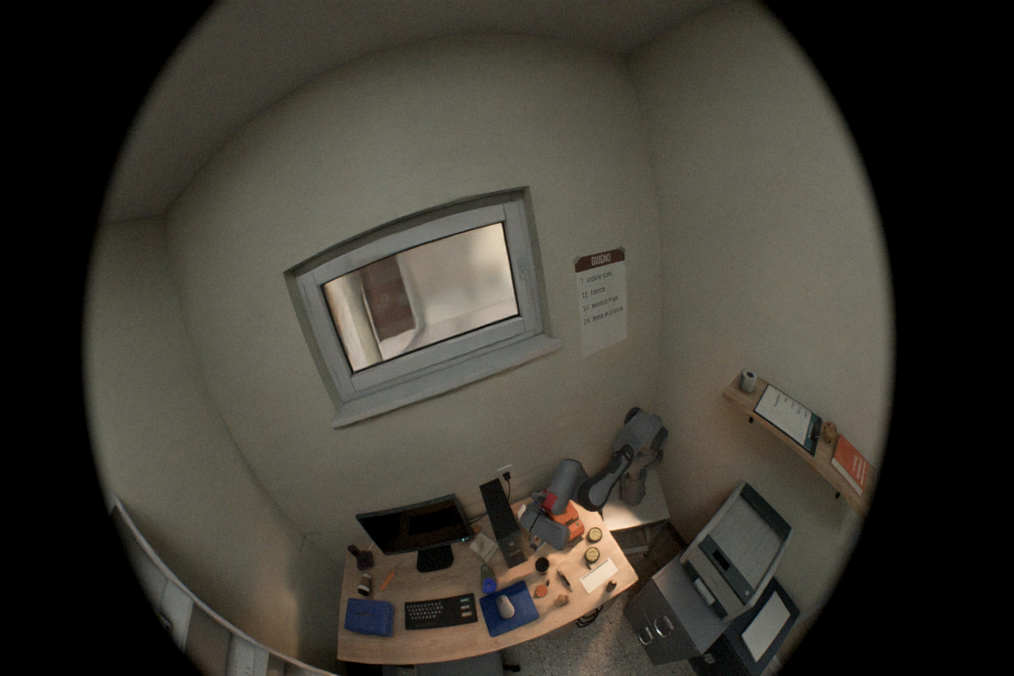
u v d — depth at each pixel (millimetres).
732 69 237
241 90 263
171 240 396
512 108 703
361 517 862
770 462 510
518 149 763
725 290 716
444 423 1037
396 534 917
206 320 598
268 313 705
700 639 304
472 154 736
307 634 591
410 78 583
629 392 1285
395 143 661
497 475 1216
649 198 942
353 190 676
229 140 410
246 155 476
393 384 1004
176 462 350
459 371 985
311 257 726
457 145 714
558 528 666
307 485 969
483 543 1022
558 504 708
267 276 665
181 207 381
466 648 604
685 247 879
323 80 485
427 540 955
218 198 478
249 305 667
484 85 651
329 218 682
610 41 567
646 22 370
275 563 711
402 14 365
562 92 708
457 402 1019
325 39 323
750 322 613
